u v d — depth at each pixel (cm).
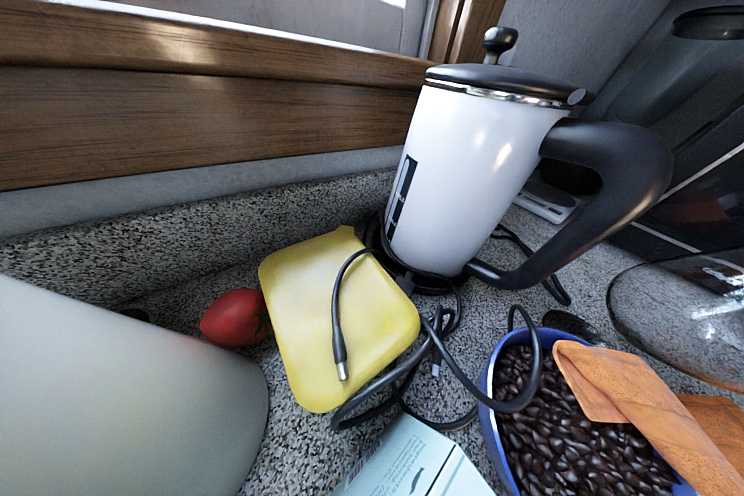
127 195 14.6
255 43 10.5
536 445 10.9
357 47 13.6
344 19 17.4
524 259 30.7
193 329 18.0
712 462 9.1
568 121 10.4
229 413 9.8
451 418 15.3
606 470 10.1
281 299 14.4
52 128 10.1
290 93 15.1
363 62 14.2
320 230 27.8
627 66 49.9
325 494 11.8
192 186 16.7
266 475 12.1
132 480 5.2
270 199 20.0
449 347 19.4
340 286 15.8
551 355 15.3
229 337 13.7
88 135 10.9
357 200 27.8
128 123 11.5
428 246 18.3
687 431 10.0
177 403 7.1
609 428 11.5
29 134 9.8
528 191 45.8
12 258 12.2
